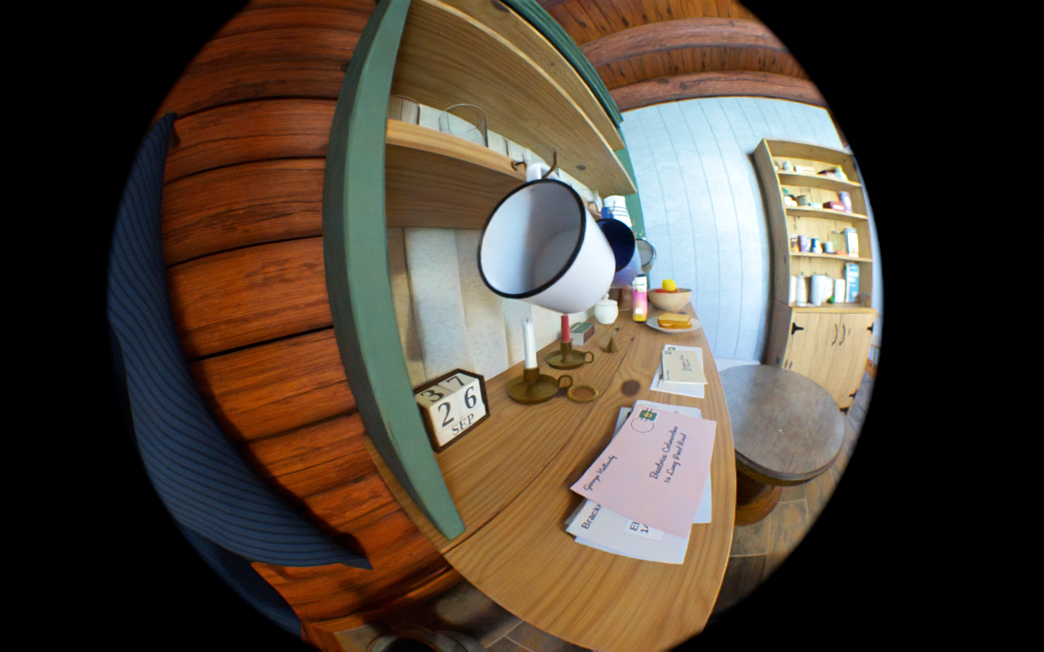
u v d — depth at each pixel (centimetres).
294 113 17.4
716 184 89.6
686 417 20.2
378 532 27.3
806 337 35.4
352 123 7.7
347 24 14.6
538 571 8.3
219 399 12.3
